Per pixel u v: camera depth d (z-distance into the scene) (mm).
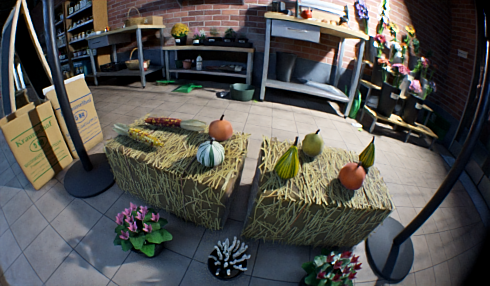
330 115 1406
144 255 432
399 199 482
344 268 224
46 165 703
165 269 433
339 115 1413
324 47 1557
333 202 344
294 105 1597
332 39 1466
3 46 634
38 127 638
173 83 2273
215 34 1741
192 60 2203
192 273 424
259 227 470
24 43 693
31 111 587
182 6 1950
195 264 452
